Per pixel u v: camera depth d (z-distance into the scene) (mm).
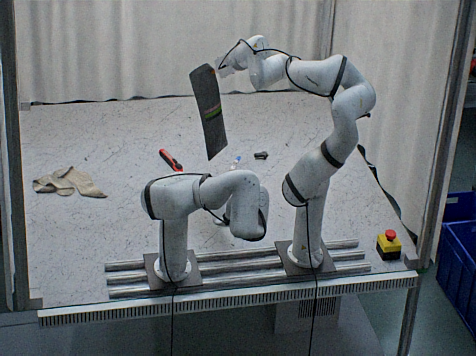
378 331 4075
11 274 2910
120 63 3933
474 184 4877
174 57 3995
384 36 3497
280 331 3654
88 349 3517
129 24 3881
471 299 4081
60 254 3115
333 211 3429
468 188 5071
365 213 3432
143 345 3554
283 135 3856
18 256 2785
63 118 3849
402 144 3417
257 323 3699
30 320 1162
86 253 3129
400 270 3168
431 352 3988
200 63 4044
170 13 3898
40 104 4245
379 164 3616
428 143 3182
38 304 2883
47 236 3191
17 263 2795
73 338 3560
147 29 3897
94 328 3613
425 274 4427
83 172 3516
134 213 3335
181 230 2933
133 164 3599
